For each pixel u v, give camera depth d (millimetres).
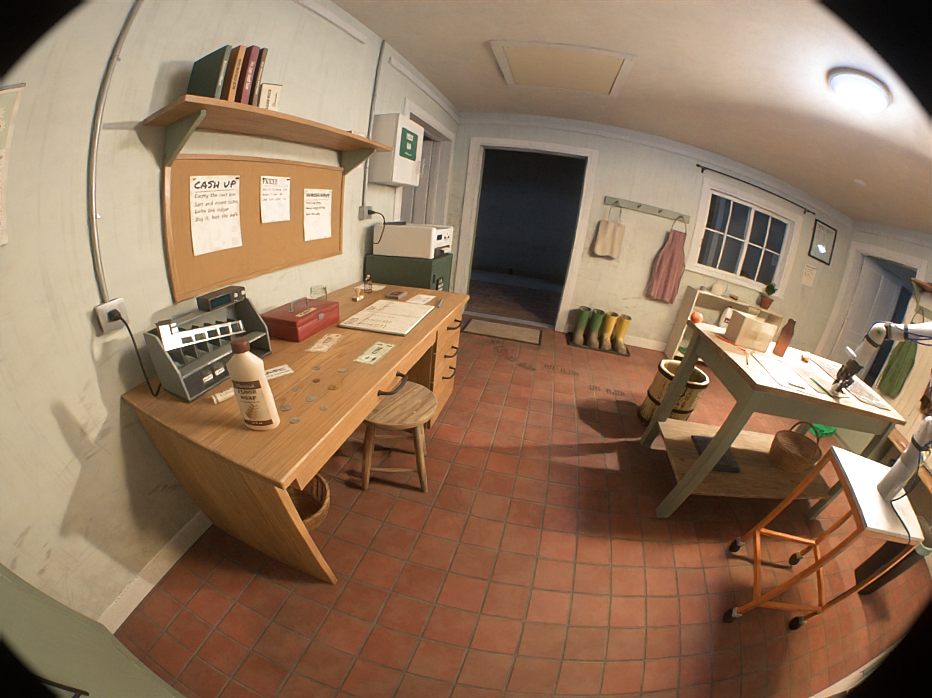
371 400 879
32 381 349
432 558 1036
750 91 750
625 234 2702
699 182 2197
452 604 856
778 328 2355
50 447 392
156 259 660
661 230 2570
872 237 1316
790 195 1834
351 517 1175
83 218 395
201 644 502
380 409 1164
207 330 738
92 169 345
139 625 451
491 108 2295
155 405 620
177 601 621
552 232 5508
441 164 2667
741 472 1177
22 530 231
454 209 3025
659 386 1770
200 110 445
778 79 502
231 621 632
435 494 1341
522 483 1431
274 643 605
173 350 676
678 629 660
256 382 556
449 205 3016
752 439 1420
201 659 446
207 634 549
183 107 397
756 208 2142
